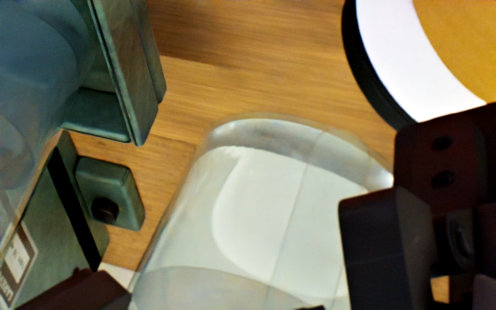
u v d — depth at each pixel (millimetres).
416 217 207
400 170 270
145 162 546
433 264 209
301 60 433
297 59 433
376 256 198
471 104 314
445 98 315
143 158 543
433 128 264
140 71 360
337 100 443
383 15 322
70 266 578
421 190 251
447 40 305
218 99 477
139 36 358
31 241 527
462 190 243
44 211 536
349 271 200
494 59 299
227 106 478
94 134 381
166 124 510
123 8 338
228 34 439
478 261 224
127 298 149
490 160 255
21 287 525
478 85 306
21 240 517
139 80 361
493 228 227
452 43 304
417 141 264
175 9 440
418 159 259
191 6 434
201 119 495
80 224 582
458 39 302
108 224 589
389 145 453
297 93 451
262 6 417
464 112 262
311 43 422
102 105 386
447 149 256
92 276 148
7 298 512
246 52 443
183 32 450
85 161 561
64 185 554
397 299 192
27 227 521
